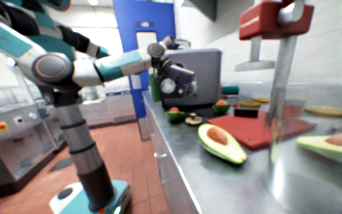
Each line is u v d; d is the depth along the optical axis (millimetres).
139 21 1527
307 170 191
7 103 1894
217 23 899
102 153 1785
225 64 897
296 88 510
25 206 1086
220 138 233
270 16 236
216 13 890
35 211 1033
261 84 650
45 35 502
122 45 1541
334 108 395
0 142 1221
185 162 235
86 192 739
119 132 2458
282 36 285
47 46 508
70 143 646
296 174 186
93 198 754
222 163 223
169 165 426
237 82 802
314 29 441
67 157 1773
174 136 340
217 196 165
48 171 1515
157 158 454
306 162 207
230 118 393
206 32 1043
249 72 722
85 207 808
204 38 1086
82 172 698
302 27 270
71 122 627
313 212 137
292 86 522
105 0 2393
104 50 748
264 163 213
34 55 325
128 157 1632
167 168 502
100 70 362
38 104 1644
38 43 479
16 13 411
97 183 741
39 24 482
